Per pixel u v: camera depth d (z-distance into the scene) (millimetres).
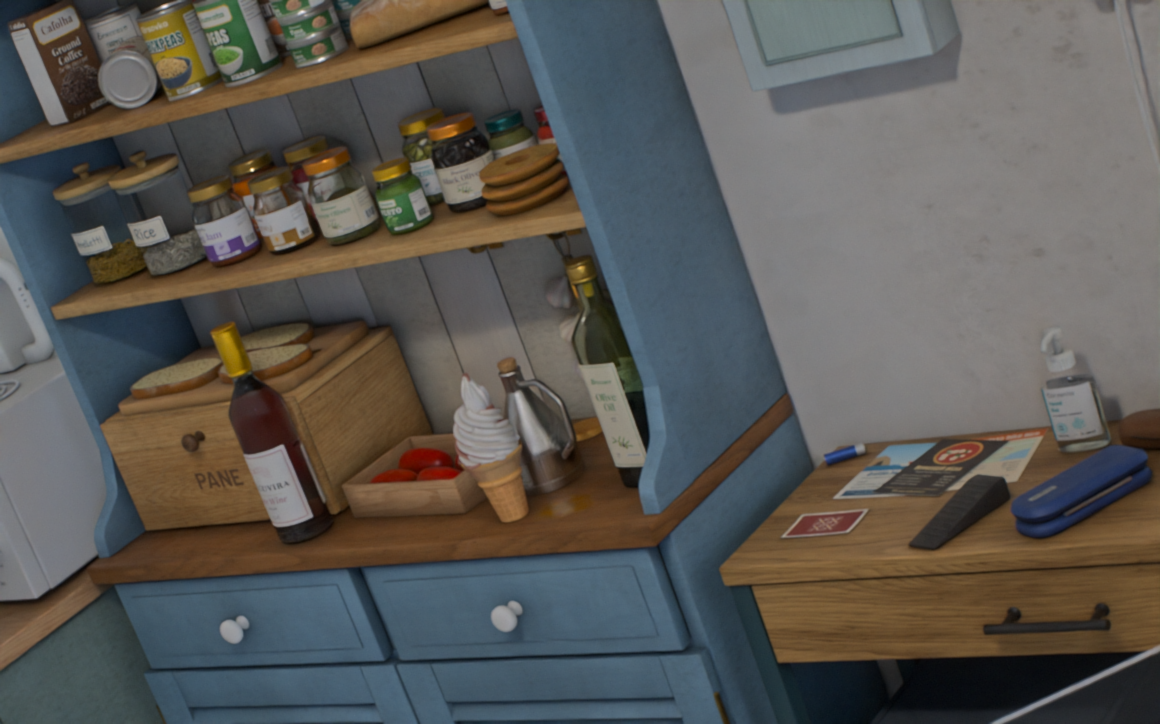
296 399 3151
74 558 3450
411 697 3164
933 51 2615
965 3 2646
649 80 2829
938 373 2899
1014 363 2834
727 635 2887
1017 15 2619
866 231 2858
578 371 3102
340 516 3200
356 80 3146
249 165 3210
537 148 2871
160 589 3342
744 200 2932
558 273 3118
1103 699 2780
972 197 2758
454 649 3074
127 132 3092
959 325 2850
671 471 2817
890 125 2771
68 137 3154
